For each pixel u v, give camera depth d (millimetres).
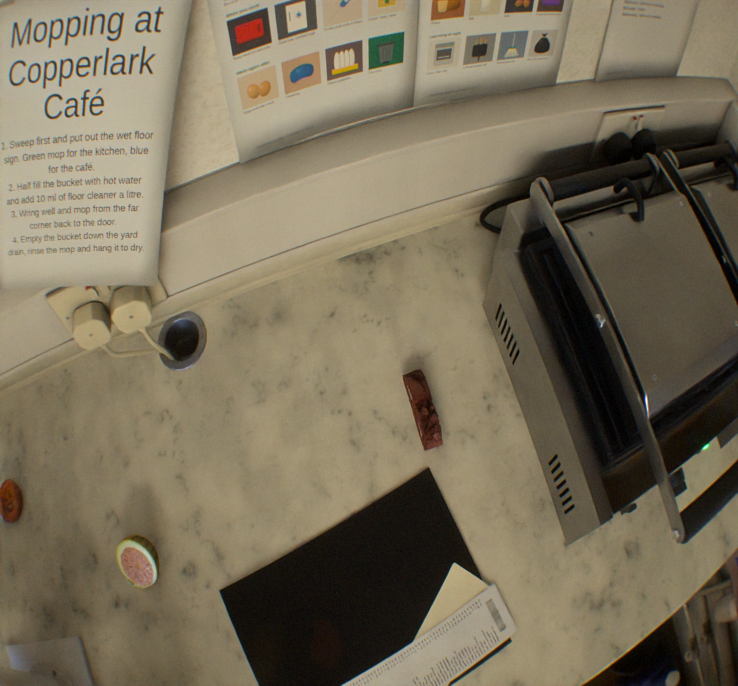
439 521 617
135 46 376
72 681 507
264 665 549
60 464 637
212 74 465
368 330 715
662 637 1302
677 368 469
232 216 563
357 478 641
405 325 718
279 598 581
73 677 510
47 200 430
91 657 535
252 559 602
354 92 547
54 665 512
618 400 513
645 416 457
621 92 633
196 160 542
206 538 609
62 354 680
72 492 622
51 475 630
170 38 386
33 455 639
